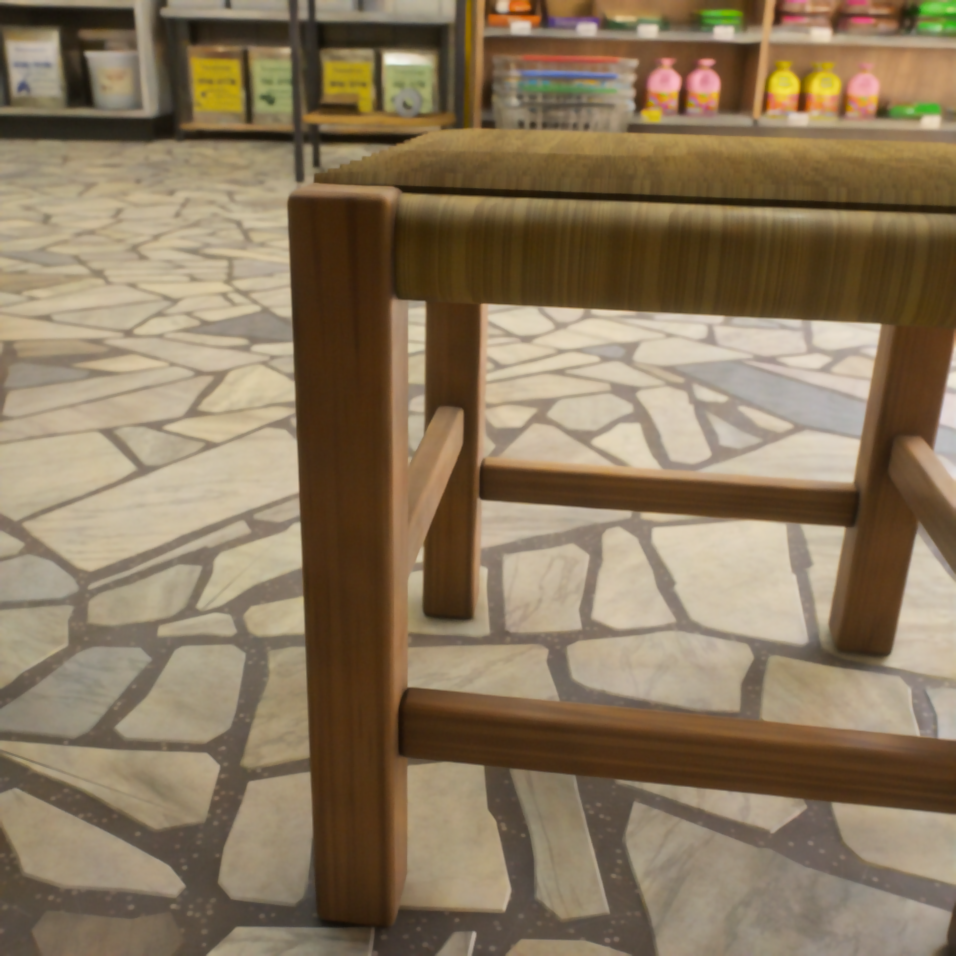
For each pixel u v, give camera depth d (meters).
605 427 1.030
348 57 4.248
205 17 4.078
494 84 2.738
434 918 0.436
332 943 0.421
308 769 0.526
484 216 0.322
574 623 0.666
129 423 1.009
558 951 0.420
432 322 0.596
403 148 0.452
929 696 0.597
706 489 0.621
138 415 1.031
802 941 0.428
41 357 1.222
